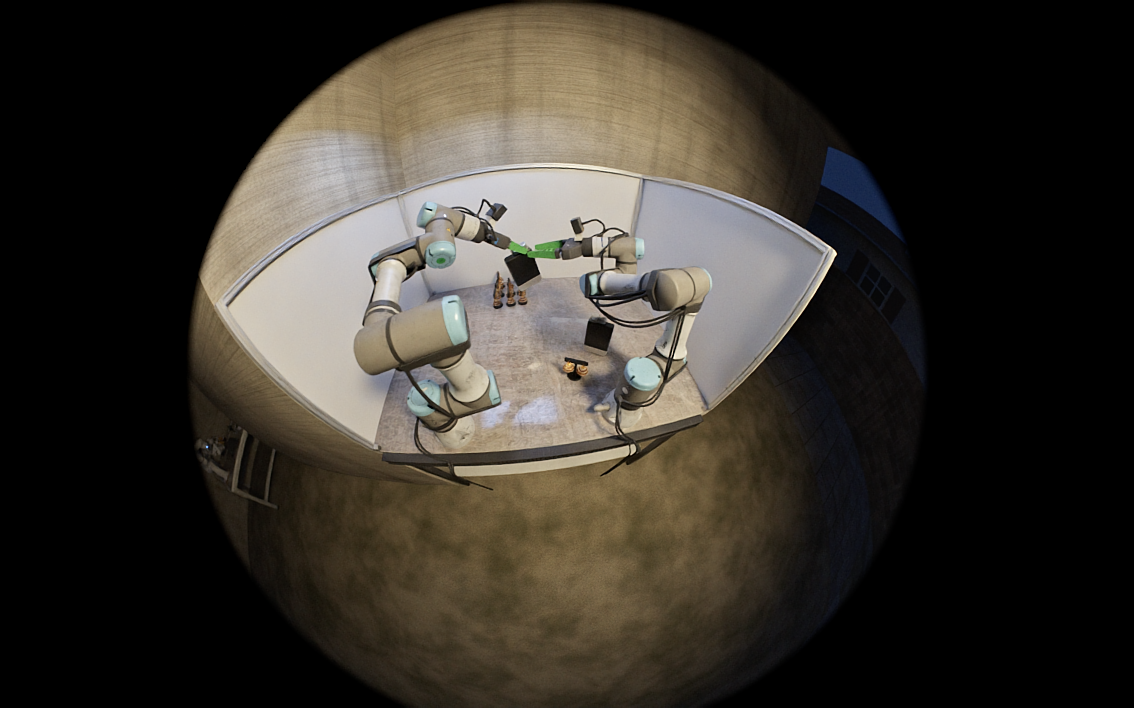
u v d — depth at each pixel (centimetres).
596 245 47.3
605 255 49.0
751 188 69.4
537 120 51.0
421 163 55.4
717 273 48.9
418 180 62.6
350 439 42.6
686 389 66.4
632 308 95.3
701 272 33.2
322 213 22.1
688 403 62.8
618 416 50.5
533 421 58.8
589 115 49.6
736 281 42.3
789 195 58.8
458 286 104.4
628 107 43.5
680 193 50.9
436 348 23.9
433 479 96.3
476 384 38.4
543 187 70.4
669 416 59.9
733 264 41.5
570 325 85.3
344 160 18.7
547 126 54.5
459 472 104.1
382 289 24.0
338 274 34.7
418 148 47.7
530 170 62.8
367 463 66.8
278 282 14.0
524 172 63.2
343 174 22.1
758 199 74.8
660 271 31.1
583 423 58.7
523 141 60.2
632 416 53.8
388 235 56.4
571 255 48.3
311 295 25.8
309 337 26.8
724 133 41.6
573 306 94.0
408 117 29.9
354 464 70.3
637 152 66.9
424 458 49.6
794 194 55.2
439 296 101.7
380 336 20.0
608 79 29.1
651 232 77.7
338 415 36.0
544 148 65.0
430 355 23.9
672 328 42.8
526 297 98.3
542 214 81.4
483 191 66.9
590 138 61.3
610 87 33.6
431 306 22.3
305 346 25.5
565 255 48.1
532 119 50.2
